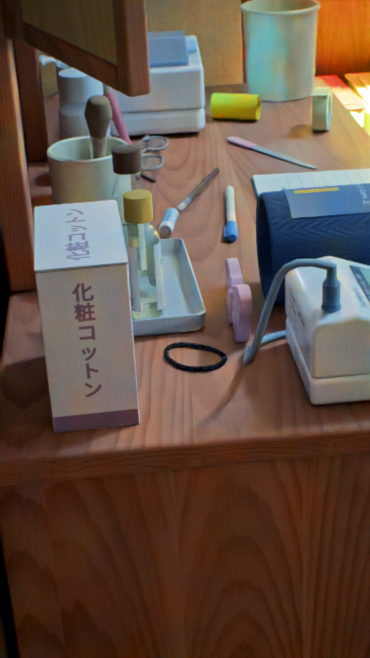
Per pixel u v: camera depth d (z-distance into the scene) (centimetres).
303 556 82.3
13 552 79.7
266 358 85.6
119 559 80.9
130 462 75.6
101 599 82.4
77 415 76.8
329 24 292.5
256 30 148.5
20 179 94.1
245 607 84.1
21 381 84.2
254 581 83.0
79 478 76.1
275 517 80.4
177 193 120.7
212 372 84.1
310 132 138.7
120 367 75.5
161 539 80.4
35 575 80.9
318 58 296.5
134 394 76.6
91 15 71.7
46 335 73.7
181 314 93.0
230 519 80.1
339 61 297.3
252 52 150.7
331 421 76.9
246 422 77.3
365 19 292.8
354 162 127.3
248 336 87.2
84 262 72.2
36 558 80.1
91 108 97.2
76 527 79.2
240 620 84.6
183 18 161.5
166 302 95.2
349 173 122.3
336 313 75.9
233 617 84.4
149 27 161.7
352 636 86.4
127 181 104.0
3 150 92.8
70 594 82.0
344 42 295.1
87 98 107.0
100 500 78.3
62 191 102.7
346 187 91.3
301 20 147.1
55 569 80.8
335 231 88.4
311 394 77.8
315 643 86.4
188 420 77.9
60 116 108.5
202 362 85.6
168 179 125.1
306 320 77.2
